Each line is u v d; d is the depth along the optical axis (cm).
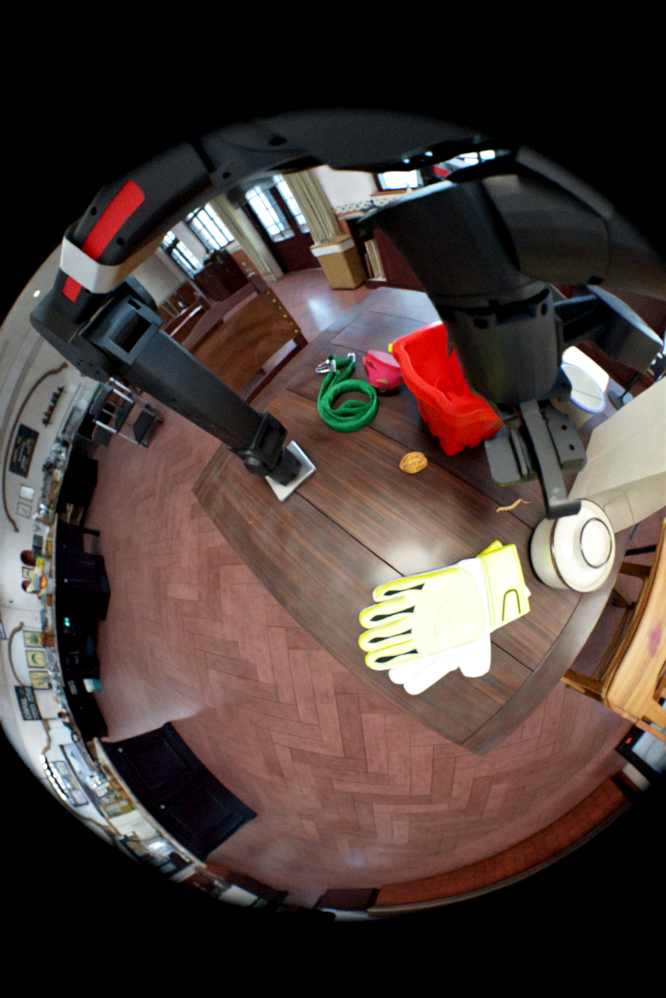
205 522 150.7
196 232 157.0
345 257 139.1
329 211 103.5
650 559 54.8
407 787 68.1
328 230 132.8
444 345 28.0
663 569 14.6
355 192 74.4
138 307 9.7
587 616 22.3
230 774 94.6
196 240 175.7
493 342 6.5
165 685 132.5
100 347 8.1
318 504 41.2
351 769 81.0
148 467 207.3
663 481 9.2
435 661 27.6
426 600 26.9
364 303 54.1
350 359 44.8
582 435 28.6
